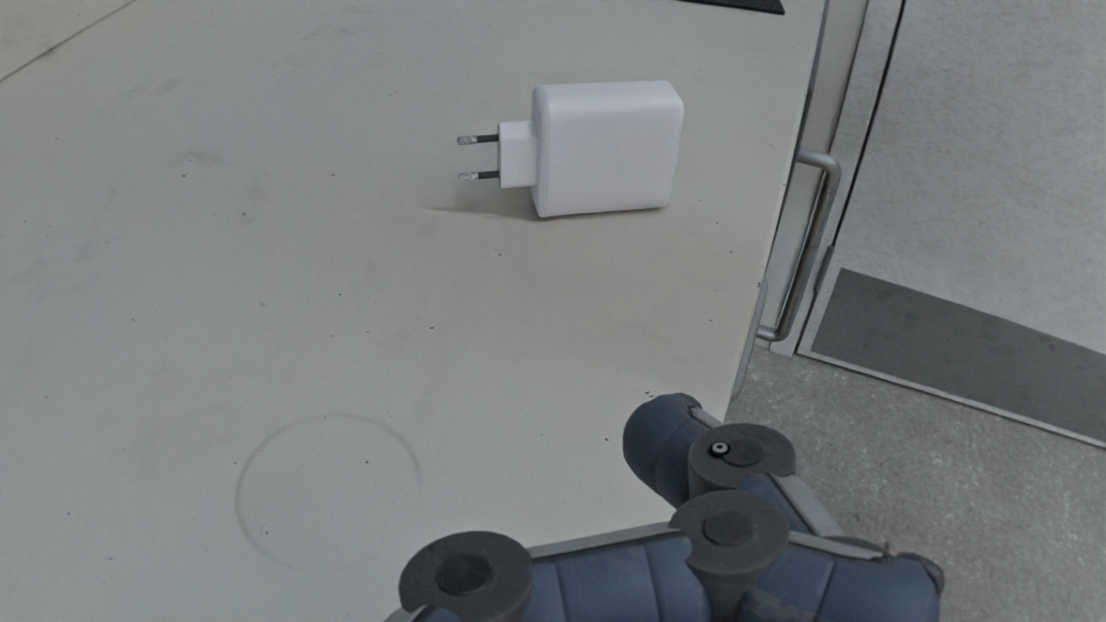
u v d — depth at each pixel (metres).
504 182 0.350
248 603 0.219
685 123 0.443
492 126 0.429
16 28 0.489
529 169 0.348
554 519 0.250
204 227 0.355
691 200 0.385
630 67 0.495
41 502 0.236
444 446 0.269
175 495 0.246
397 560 0.235
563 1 0.581
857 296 1.417
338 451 0.265
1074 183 1.082
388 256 0.343
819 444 1.412
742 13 0.588
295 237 0.351
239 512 0.243
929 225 1.259
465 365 0.297
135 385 0.280
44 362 0.285
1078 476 1.350
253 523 0.241
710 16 0.577
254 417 0.273
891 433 1.434
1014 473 1.360
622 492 0.258
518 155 0.341
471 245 0.351
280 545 0.236
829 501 1.318
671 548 0.092
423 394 0.286
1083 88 0.975
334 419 0.275
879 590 0.082
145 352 0.293
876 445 1.412
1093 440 1.391
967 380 1.436
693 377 0.298
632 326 0.317
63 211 0.364
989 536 1.255
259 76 0.475
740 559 0.090
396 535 0.242
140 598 0.215
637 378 0.296
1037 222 1.159
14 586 0.210
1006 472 1.362
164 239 0.347
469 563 0.094
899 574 0.083
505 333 0.311
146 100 0.454
